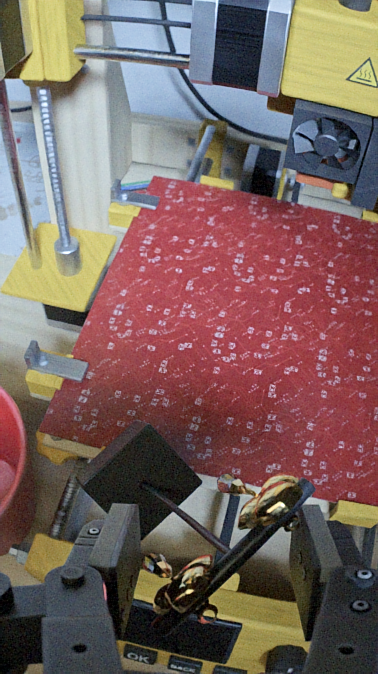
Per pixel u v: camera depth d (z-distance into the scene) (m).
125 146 0.507
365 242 0.366
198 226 0.365
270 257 0.352
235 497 0.313
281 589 0.325
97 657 0.073
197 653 0.262
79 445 0.286
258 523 0.135
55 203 0.335
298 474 0.268
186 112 0.631
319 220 0.375
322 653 0.073
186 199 0.381
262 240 0.360
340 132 0.205
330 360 0.308
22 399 0.396
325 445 0.277
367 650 0.072
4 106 0.279
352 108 0.189
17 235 0.486
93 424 0.279
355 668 0.068
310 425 0.284
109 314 0.320
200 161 0.448
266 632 0.251
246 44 0.174
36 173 0.540
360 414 0.289
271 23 0.164
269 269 0.346
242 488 0.147
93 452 0.285
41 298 0.381
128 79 0.608
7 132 0.294
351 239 0.366
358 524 0.263
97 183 0.380
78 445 0.286
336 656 0.072
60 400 0.286
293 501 0.129
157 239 0.356
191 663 0.268
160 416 0.283
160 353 0.306
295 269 0.347
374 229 0.374
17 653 0.097
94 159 0.362
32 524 0.342
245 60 0.179
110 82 0.416
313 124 0.201
